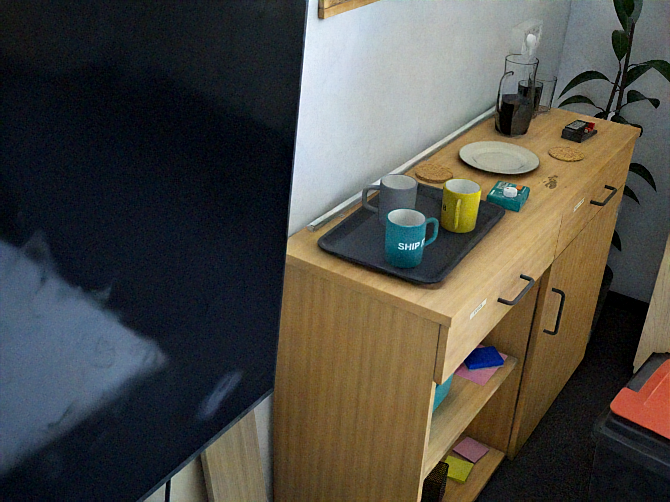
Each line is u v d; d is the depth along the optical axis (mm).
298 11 815
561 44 2905
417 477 1739
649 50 2771
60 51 589
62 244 664
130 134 682
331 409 1807
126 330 779
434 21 2028
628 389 1973
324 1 1578
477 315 1653
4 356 657
